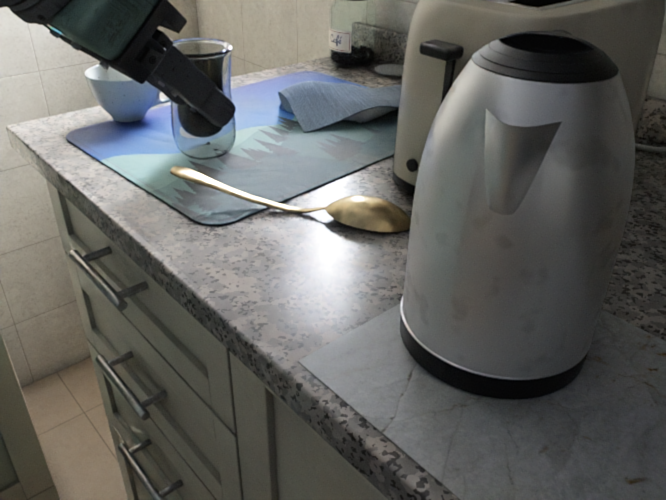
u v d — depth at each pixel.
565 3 0.521
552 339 0.365
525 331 0.359
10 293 1.494
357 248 0.543
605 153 0.317
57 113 1.391
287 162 0.693
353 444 0.370
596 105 0.311
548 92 0.309
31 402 1.581
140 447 0.921
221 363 0.575
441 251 0.361
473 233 0.340
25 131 0.767
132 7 0.329
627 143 0.327
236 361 0.546
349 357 0.422
